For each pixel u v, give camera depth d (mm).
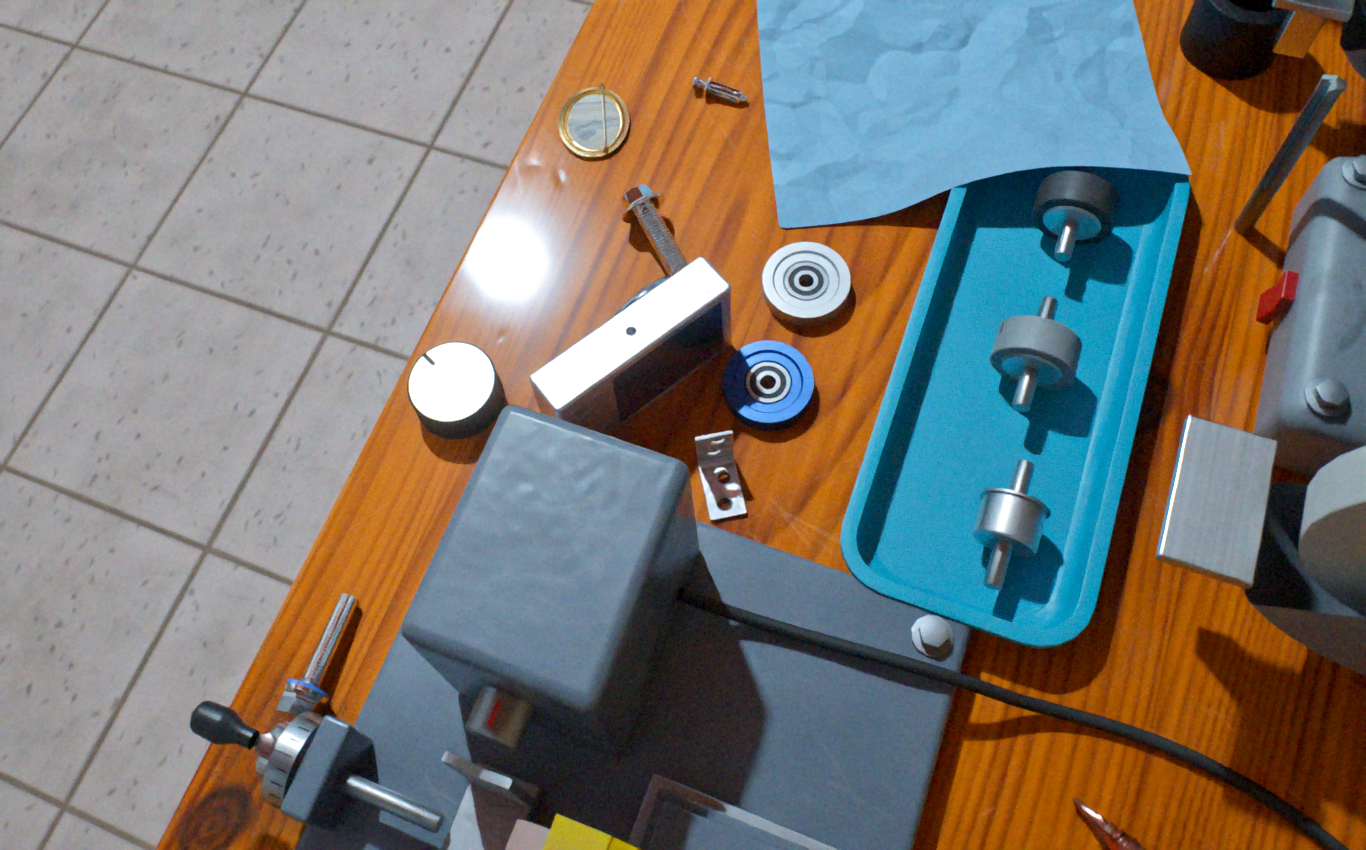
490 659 451
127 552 1477
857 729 522
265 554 1458
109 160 1767
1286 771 516
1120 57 697
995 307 629
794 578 556
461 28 1817
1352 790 510
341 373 1563
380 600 591
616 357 573
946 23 721
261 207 1700
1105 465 573
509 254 677
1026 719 536
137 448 1542
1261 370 601
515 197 694
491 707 471
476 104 1747
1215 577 462
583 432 490
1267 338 608
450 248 1636
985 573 566
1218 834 508
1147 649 545
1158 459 585
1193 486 475
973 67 704
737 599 554
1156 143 643
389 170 1707
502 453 489
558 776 526
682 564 527
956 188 642
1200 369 604
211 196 1717
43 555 1486
